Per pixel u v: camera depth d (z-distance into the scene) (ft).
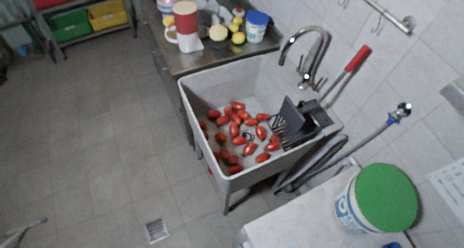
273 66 3.717
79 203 4.997
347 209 2.244
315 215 2.606
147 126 6.240
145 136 6.077
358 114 2.893
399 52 2.059
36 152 5.540
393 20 1.821
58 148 5.665
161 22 4.034
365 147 2.968
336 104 3.225
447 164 1.956
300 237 2.467
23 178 5.139
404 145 2.374
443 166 2.001
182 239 4.836
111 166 5.556
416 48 1.886
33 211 4.762
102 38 8.091
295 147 3.232
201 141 3.333
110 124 6.181
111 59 7.513
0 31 6.376
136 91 6.844
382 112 2.520
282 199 5.475
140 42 8.049
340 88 3.034
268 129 4.263
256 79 4.263
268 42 3.913
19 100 6.373
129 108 6.504
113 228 4.802
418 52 1.882
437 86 1.827
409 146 2.315
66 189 5.131
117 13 7.149
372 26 2.225
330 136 3.613
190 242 4.818
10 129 5.820
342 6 2.469
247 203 5.371
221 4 4.480
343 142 3.139
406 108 2.179
